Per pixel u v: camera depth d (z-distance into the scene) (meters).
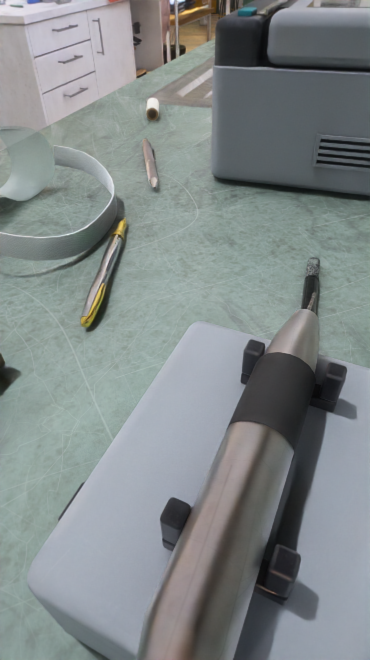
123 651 0.116
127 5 2.442
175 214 0.408
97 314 0.302
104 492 0.141
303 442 0.153
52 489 0.206
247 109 0.398
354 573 0.121
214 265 0.343
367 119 0.371
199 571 0.098
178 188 0.451
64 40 2.036
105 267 0.327
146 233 0.383
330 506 0.136
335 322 0.289
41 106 2.008
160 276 0.334
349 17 0.332
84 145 0.554
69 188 0.458
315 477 0.143
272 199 0.426
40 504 0.200
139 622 0.114
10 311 0.307
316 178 0.418
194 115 0.636
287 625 0.113
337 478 0.143
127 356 0.270
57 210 0.421
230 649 0.092
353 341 0.275
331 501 0.137
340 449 0.151
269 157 0.420
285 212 0.405
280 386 0.138
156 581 0.121
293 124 0.393
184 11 4.897
